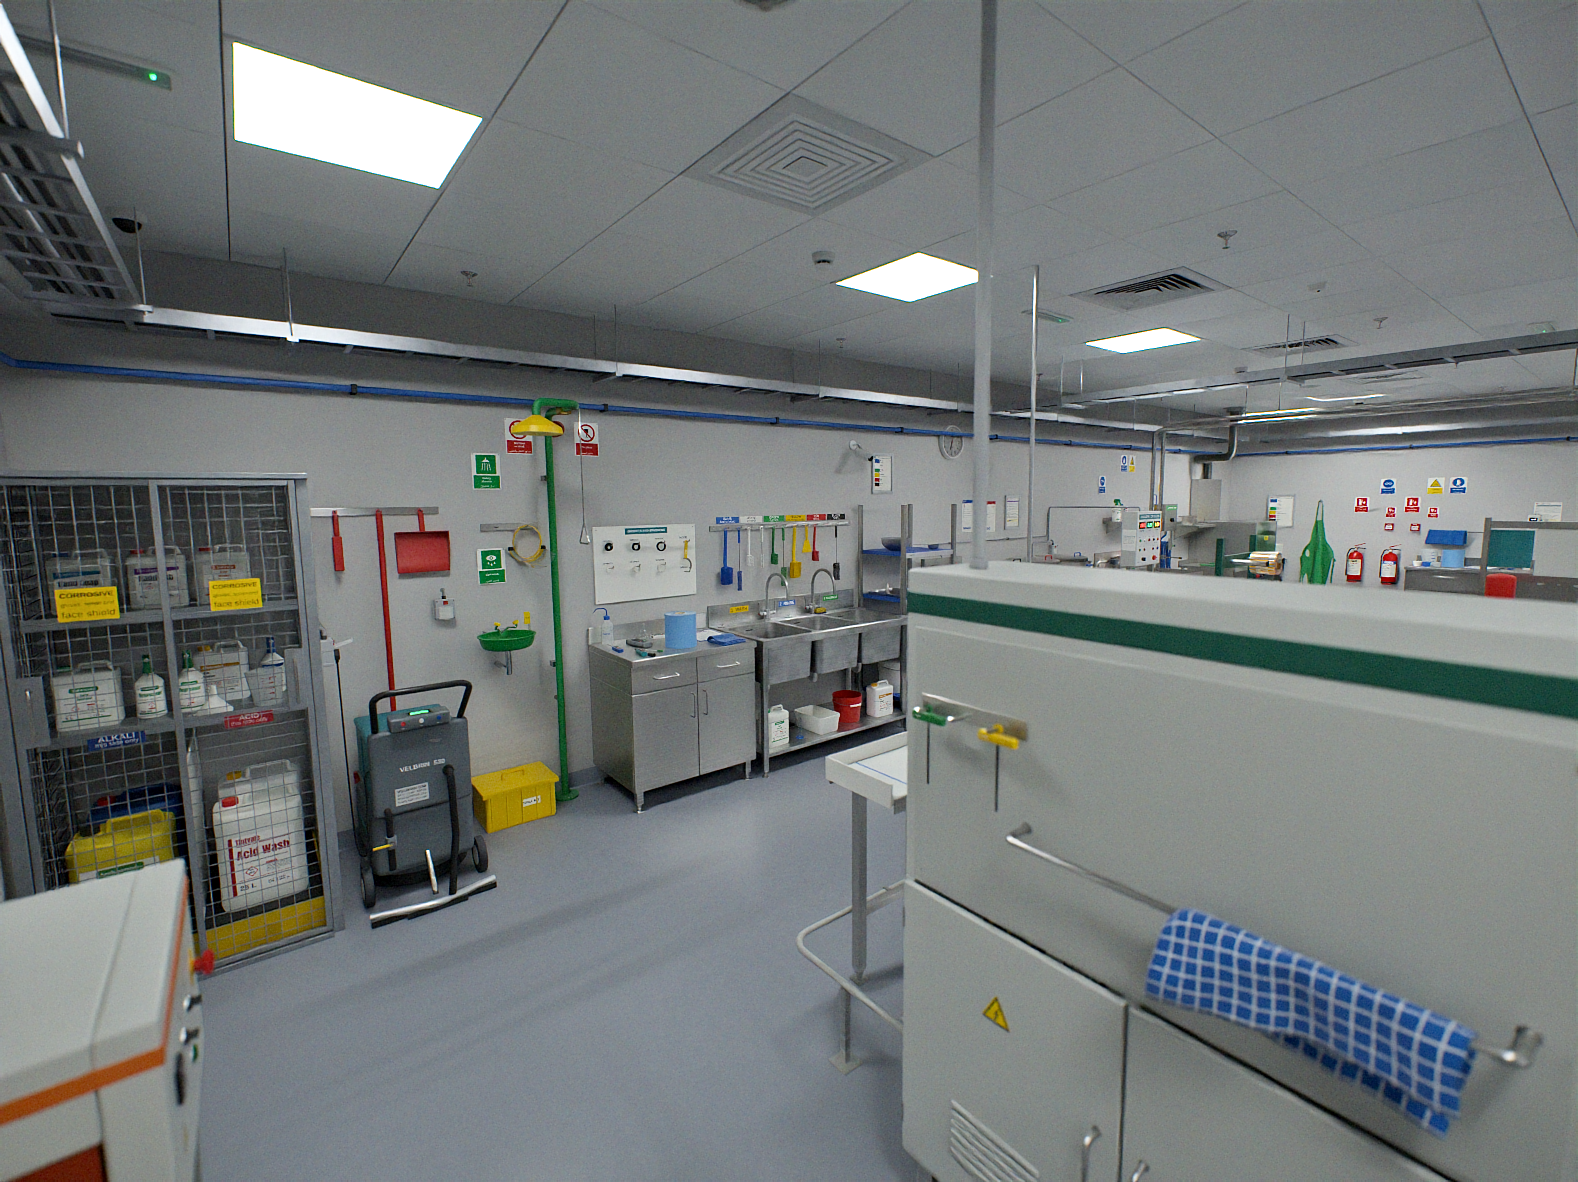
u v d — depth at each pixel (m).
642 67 1.763
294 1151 1.934
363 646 3.592
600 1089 2.127
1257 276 3.517
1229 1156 1.132
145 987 0.910
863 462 5.662
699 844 3.627
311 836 3.426
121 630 3.025
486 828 3.763
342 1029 2.380
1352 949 0.994
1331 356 5.606
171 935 1.026
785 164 2.283
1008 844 1.445
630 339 4.351
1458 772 0.891
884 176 2.361
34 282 2.364
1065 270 3.390
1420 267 3.399
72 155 1.420
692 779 4.469
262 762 3.370
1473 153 2.258
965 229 2.857
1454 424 8.076
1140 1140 1.250
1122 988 1.272
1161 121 2.043
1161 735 1.182
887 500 5.867
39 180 1.624
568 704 4.293
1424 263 3.340
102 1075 0.824
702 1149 1.927
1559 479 7.699
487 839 3.705
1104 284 3.622
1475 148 2.225
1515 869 0.857
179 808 2.943
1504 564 6.115
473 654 3.927
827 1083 2.140
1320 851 1.015
